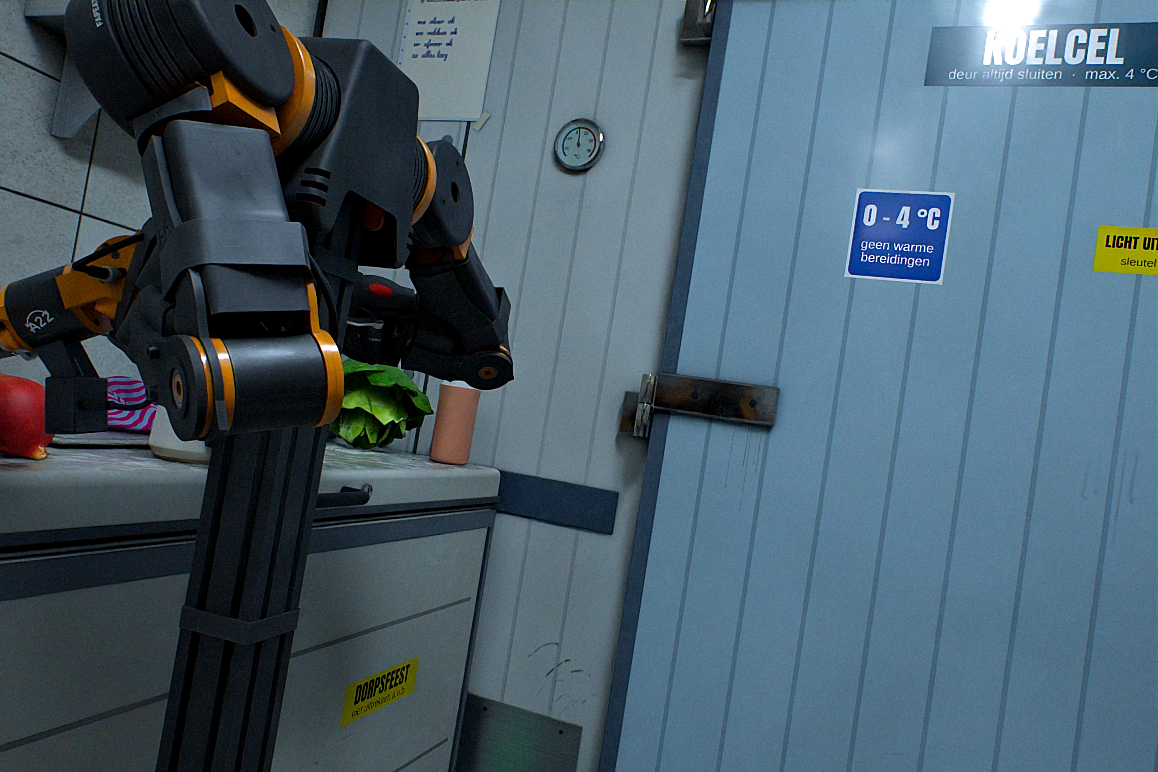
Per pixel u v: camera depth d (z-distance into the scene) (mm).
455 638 1500
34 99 1330
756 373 1408
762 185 1433
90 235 1452
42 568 729
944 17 1355
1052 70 1292
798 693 1339
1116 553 1206
